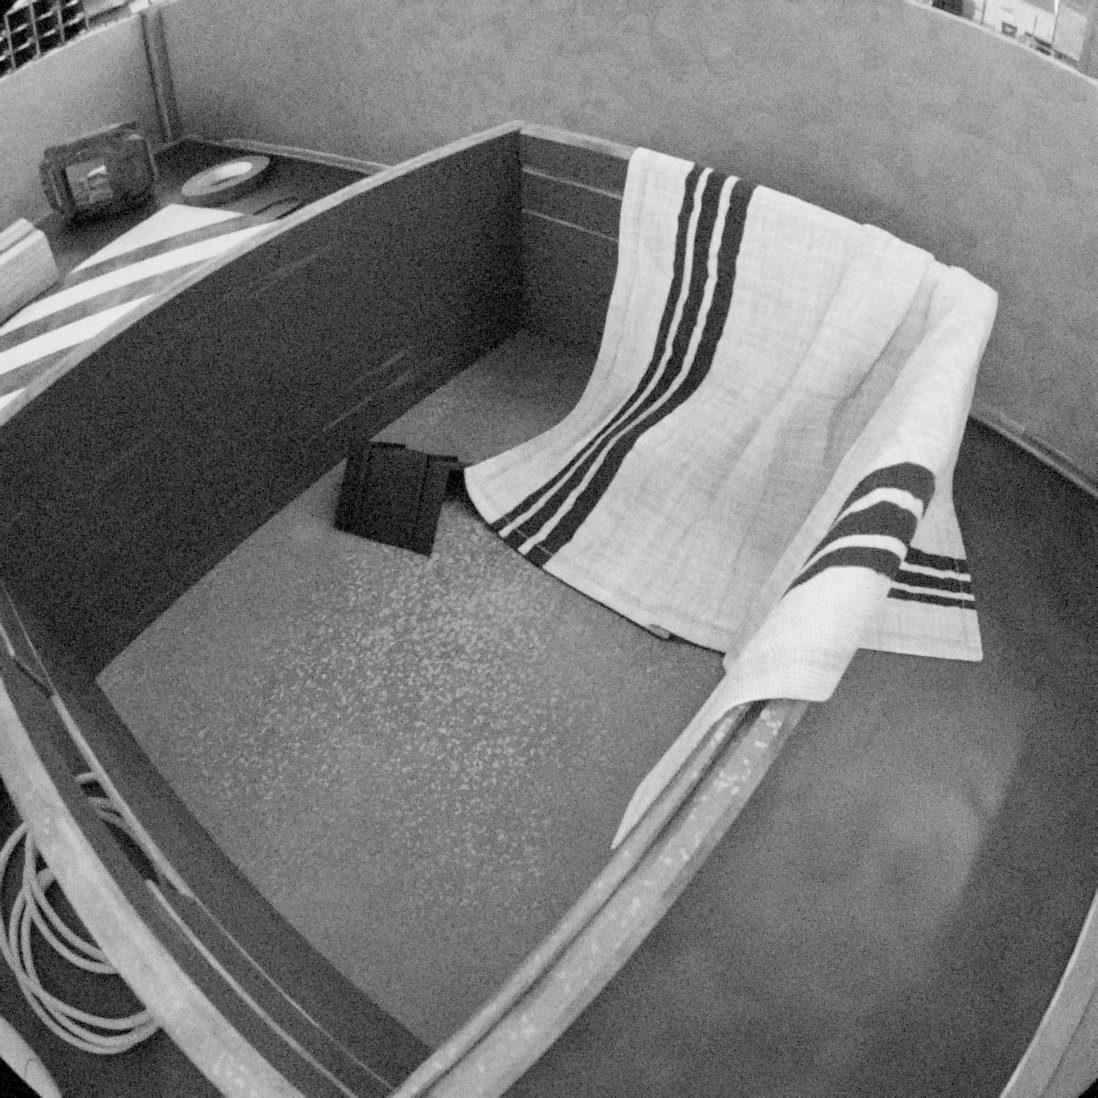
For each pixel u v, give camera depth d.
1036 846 0.264
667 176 0.329
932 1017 0.217
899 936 0.246
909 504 0.179
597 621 0.341
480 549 0.368
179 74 0.813
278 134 0.778
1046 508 0.407
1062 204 0.310
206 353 0.285
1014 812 0.278
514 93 0.534
